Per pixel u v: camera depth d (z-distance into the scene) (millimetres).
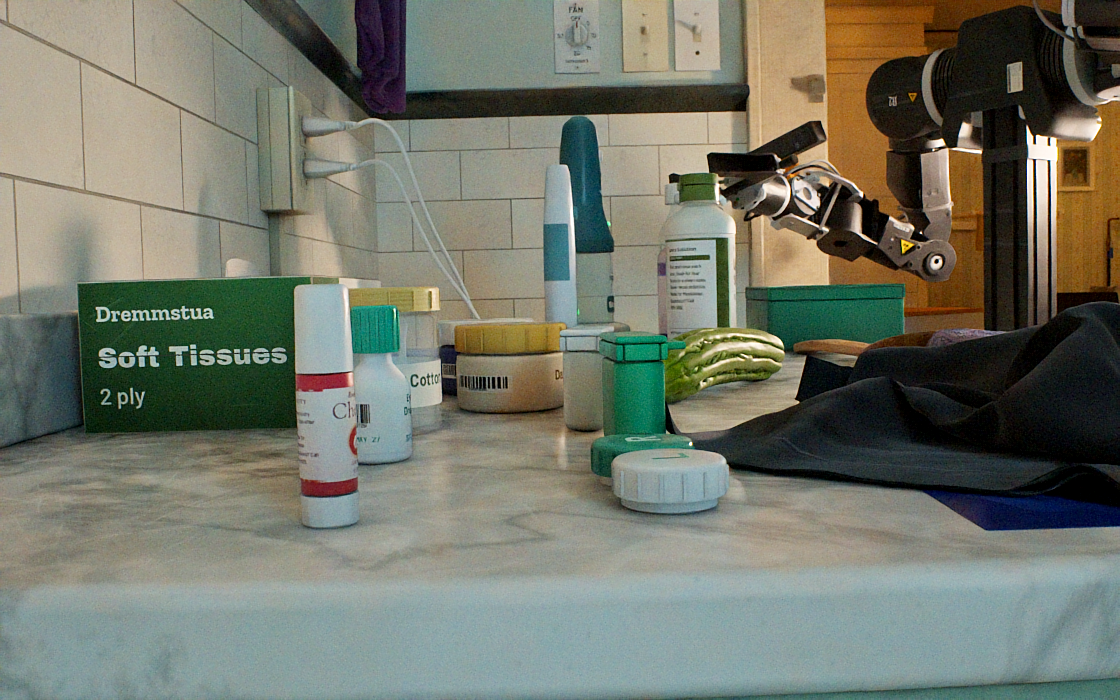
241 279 466
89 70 560
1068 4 852
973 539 238
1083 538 235
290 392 470
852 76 5395
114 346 465
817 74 1475
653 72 1491
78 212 544
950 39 5867
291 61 1010
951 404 360
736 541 244
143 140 635
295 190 889
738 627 216
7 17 472
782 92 1476
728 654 216
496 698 218
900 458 335
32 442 446
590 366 436
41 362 463
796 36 1471
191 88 724
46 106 510
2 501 313
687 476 271
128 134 612
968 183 5930
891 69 1254
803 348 873
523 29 1485
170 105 682
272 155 887
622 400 368
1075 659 217
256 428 470
